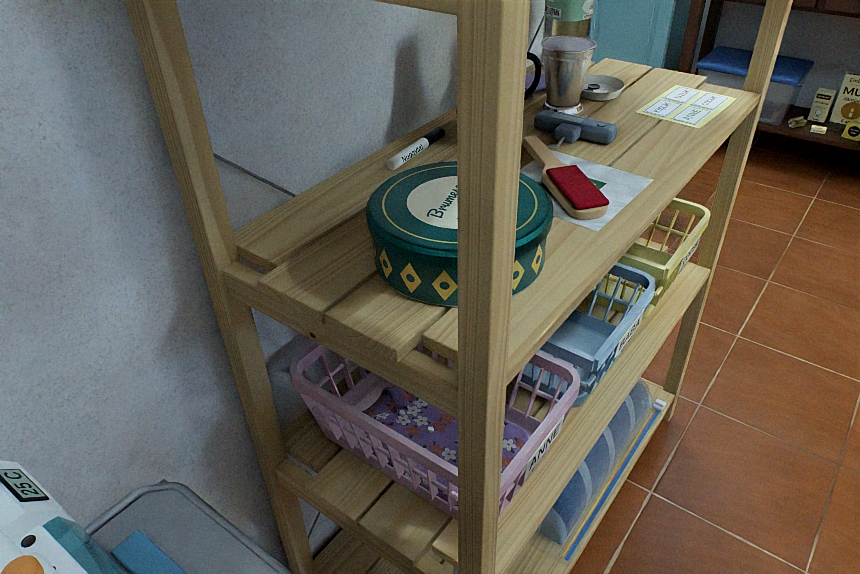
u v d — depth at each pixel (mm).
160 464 888
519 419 1034
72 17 603
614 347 1000
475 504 693
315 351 988
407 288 695
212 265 787
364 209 864
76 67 622
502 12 389
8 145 597
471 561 764
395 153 991
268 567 431
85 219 681
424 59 1047
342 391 1119
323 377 1126
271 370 1008
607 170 929
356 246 789
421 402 1056
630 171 926
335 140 945
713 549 1384
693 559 1368
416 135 1041
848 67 2645
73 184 658
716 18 2787
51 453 745
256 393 922
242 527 1087
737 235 2346
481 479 661
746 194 2579
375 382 1122
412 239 662
